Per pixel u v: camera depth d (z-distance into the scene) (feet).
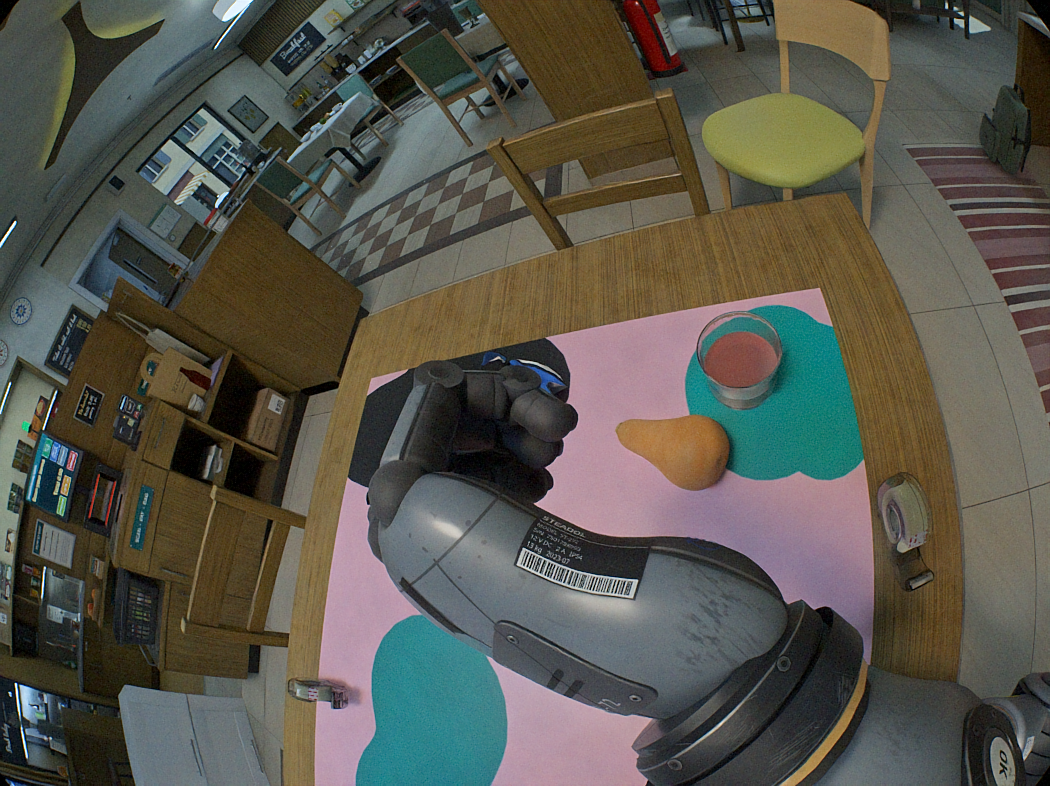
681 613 0.223
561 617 0.252
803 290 1.278
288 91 16.055
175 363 5.279
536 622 0.259
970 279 2.526
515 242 6.332
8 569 4.246
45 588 5.594
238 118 13.607
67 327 7.712
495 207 7.111
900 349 1.003
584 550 0.272
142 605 4.291
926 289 2.857
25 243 5.455
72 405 4.273
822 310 1.212
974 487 2.026
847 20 1.661
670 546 0.258
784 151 2.662
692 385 1.374
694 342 1.434
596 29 3.465
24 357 6.132
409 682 1.389
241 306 5.203
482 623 0.287
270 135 15.485
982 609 1.555
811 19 2.019
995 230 2.346
